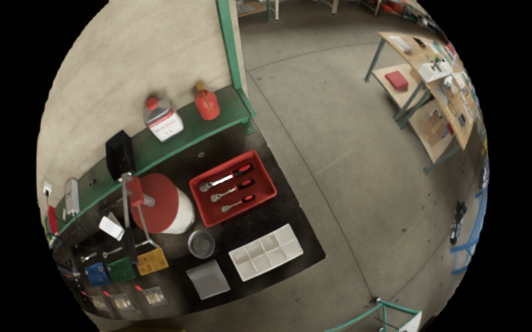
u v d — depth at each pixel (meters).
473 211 1.514
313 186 1.797
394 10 2.981
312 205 1.745
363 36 2.539
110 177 0.683
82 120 0.481
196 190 0.922
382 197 1.735
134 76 0.510
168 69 0.573
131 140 0.730
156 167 0.980
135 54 0.440
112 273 0.783
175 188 0.699
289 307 1.467
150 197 0.656
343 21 2.684
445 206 1.636
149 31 0.399
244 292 0.787
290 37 2.456
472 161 1.787
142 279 0.795
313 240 0.852
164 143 0.717
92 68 0.355
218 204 0.910
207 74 0.686
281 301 1.490
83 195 0.660
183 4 0.376
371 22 2.775
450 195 1.670
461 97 1.236
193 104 0.766
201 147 1.004
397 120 1.994
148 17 0.350
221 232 0.875
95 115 0.517
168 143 0.716
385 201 1.721
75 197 0.625
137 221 0.659
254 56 2.325
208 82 0.725
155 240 0.863
